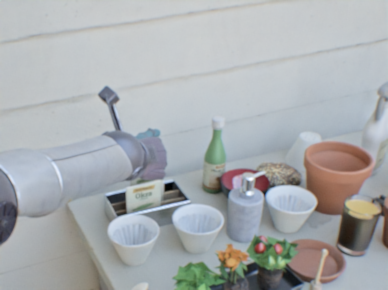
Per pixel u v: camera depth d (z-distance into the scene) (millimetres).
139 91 1284
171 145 1403
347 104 1568
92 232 1231
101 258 1154
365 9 1410
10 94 1162
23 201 499
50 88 1189
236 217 1153
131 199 1189
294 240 1186
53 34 1135
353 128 1625
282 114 1494
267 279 1028
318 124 1563
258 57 1356
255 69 1379
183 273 970
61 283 1506
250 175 1125
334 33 1409
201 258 1145
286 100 1466
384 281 1071
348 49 1462
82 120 1264
